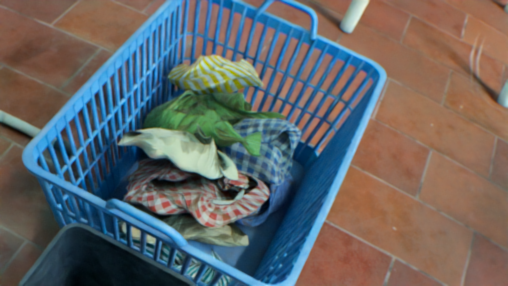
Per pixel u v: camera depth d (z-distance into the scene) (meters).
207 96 1.039
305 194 0.943
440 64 1.362
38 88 1.160
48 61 1.203
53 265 0.734
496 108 1.309
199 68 0.953
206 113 1.003
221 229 0.912
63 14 1.289
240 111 0.964
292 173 1.109
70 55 1.219
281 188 1.055
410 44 1.387
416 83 1.308
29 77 1.174
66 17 1.283
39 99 1.145
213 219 0.844
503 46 1.460
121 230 0.894
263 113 0.953
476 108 1.296
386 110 1.244
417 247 1.064
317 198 0.813
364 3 1.298
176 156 0.809
